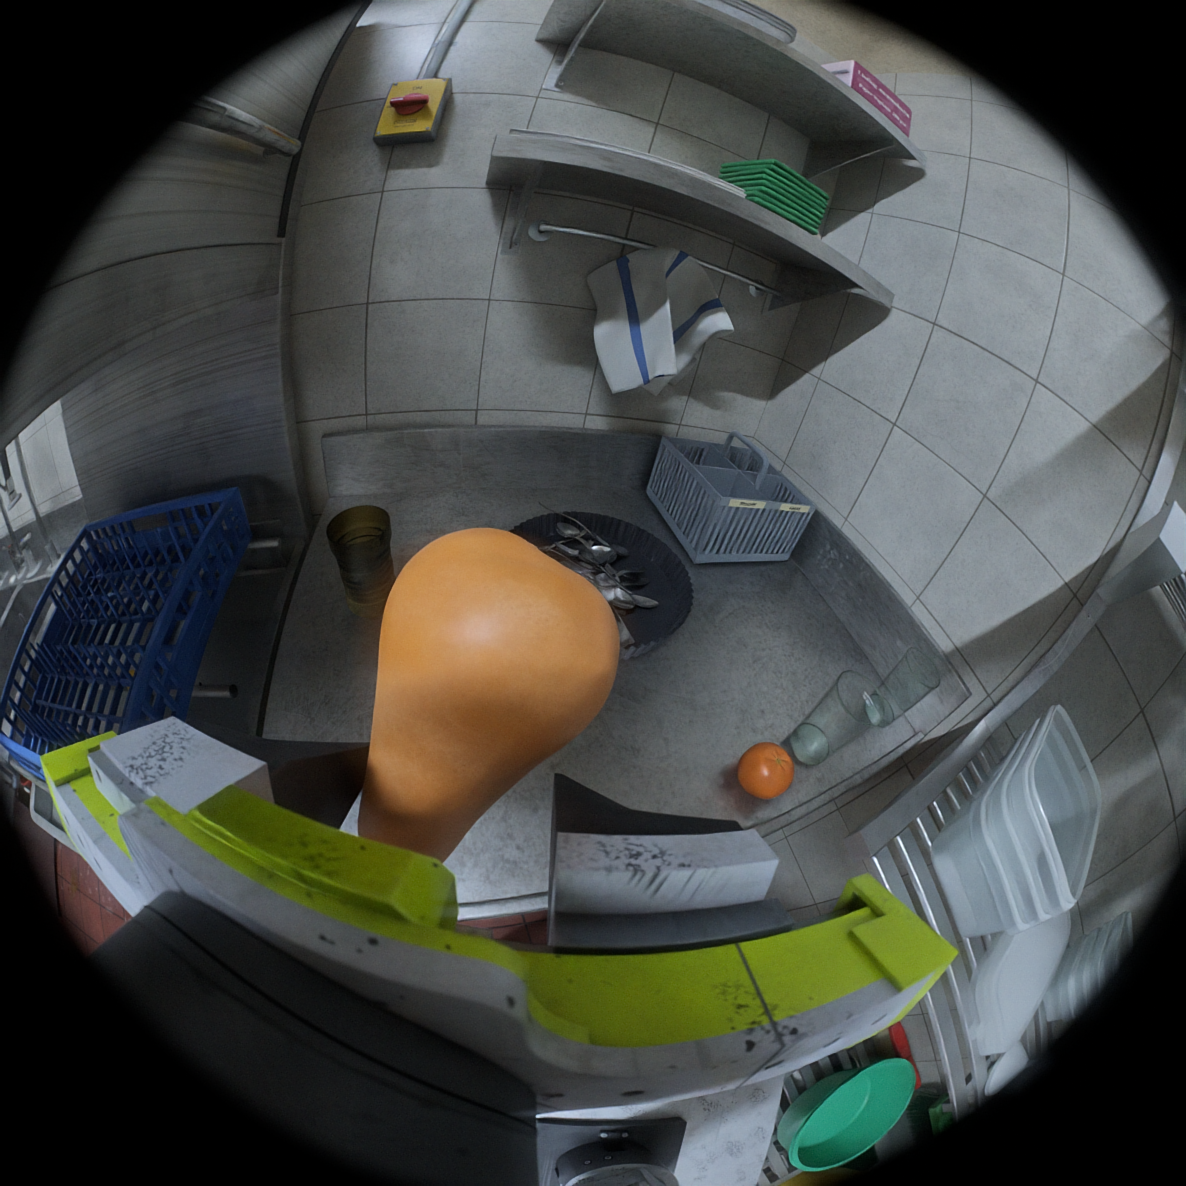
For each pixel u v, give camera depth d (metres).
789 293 0.563
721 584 0.650
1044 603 0.293
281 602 0.499
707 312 0.517
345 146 0.211
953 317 0.337
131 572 0.338
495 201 0.388
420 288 0.459
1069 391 0.194
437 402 0.609
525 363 0.611
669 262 0.468
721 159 0.379
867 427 0.562
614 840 0.061
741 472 0.687
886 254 0.398
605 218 0.452
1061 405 0.215
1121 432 0.128
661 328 0.518
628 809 0.083
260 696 0.385
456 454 0.652
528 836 0.321
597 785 0.373
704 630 0.564
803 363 0.669
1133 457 0.118
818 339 0.616
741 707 0.477
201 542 0.340
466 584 0.086
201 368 0.322
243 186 0.111
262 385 0.404
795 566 0.747
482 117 0.257
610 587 0.529
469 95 0.213
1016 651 0.336
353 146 0.218
